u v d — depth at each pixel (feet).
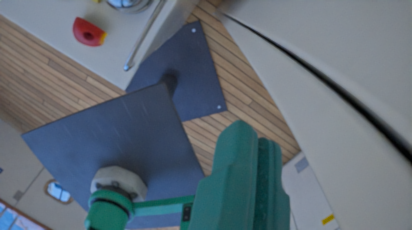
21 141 5.265
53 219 4.365
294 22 0.300
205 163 5.695
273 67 0.319
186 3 1.820
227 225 0.186
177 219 2.239
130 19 1.070
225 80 4.402
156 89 1.395
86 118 1.548
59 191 5.366
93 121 1.560
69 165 1.869
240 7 0.914
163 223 2.311
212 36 3.917
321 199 3.742
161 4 0.885
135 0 0.860
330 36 0.197
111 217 1.506
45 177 5.026
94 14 1.049
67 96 4.749
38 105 4.932
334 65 0.172
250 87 4.457
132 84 4.483
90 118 1.546
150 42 1.147
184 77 4.357
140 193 1.801
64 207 4.809
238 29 0.729
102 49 1.165
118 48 1.161
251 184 0.236
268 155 0.287
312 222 3.611
